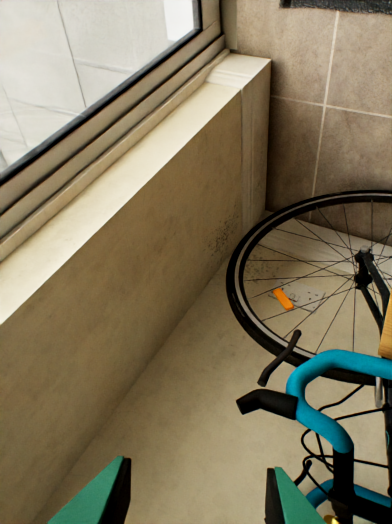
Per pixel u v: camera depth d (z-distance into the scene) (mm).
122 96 1050
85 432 1138
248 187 1489
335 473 714
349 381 942
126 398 1251
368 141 1314
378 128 1276
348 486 724
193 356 1319
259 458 1113
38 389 922
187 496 1071
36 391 919
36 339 867
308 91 1310
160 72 1141
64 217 952
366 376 929
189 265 1333
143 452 1149
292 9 1193
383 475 1065
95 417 1156
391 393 858
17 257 884
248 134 1354
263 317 1388
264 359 1291
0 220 862
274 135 1460
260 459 1111
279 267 1516
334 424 662
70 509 109
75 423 1084
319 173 1466
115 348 1127
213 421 1185
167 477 1104
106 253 966
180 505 1060
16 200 889
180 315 1395
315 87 1292
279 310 1400
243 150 1378
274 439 1140
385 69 1171
